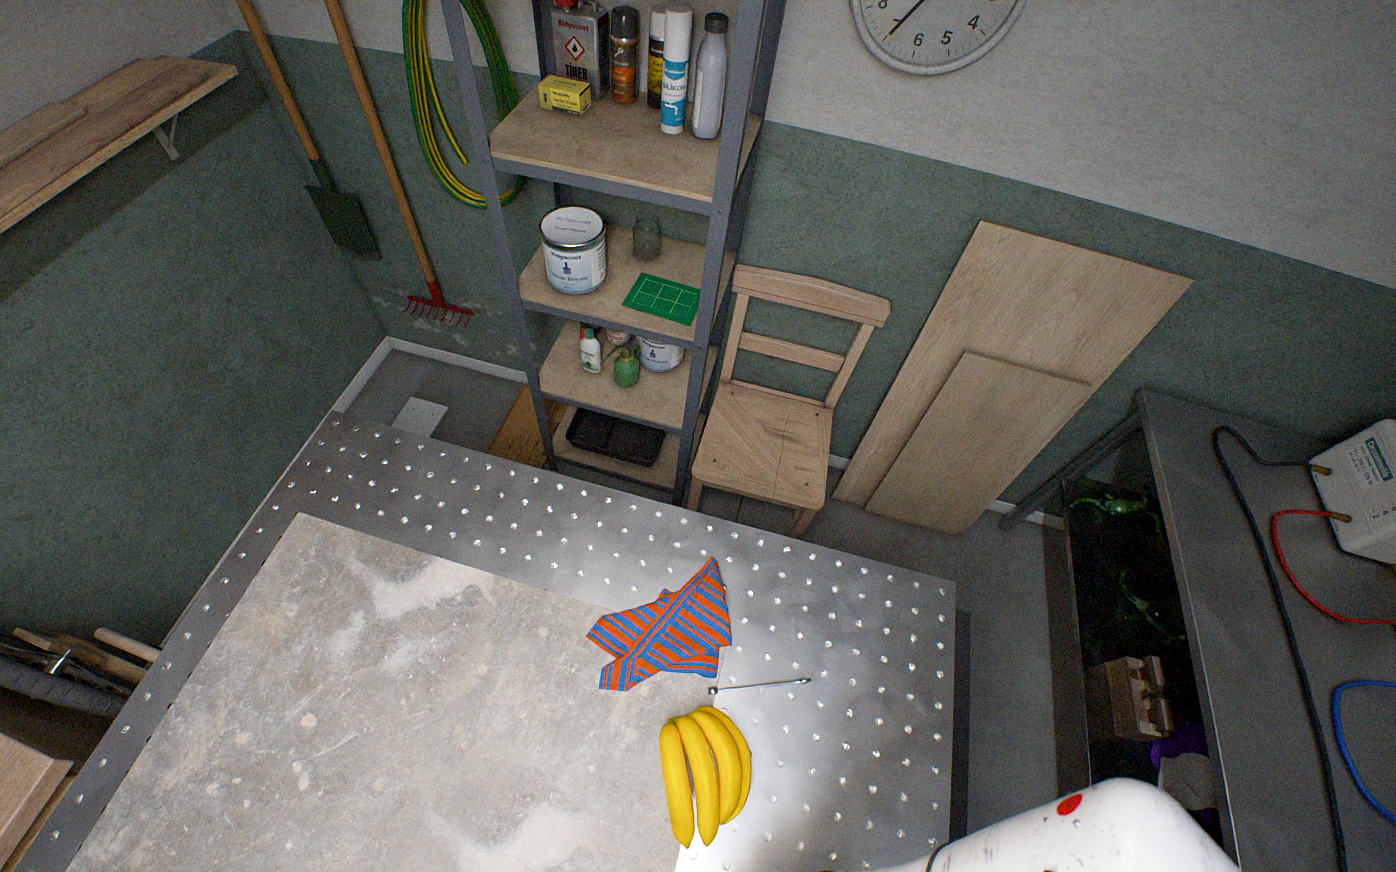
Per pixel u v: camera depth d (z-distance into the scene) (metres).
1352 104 0.865
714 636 0.924
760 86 1.150
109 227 1.203
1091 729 1.356
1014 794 1.615
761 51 1.093
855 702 0.903
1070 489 1.749
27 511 1.184
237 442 1.732
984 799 1.605
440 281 1.960
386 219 1.777
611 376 1.744
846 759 0.856
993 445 1.703
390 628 0.916
